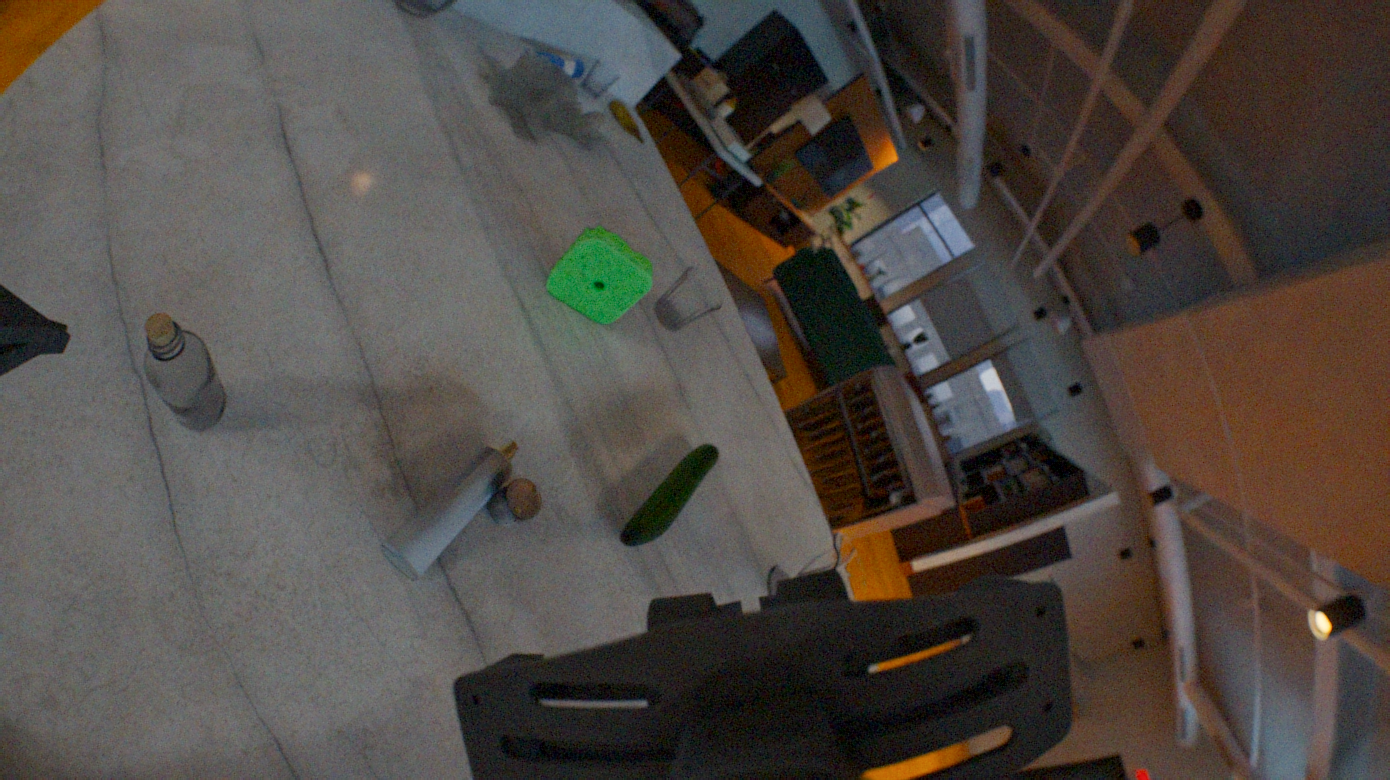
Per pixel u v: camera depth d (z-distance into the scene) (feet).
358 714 0.500
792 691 0.207
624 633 1.067
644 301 1.921
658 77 3.090
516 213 1.494
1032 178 10.707
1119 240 7.157
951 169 16.787
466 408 1.020
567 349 1.407
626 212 2.198
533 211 1.581
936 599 0.208
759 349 6.307
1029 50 6.018
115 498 0.289
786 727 0.171
